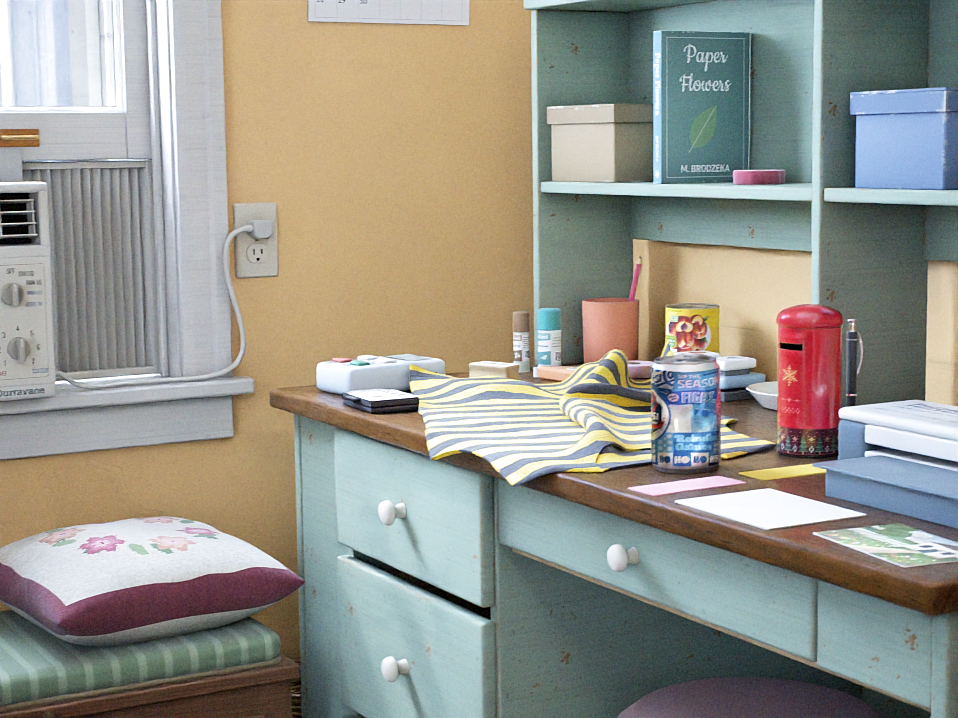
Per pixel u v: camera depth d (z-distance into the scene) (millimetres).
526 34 2882
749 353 2502
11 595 2312
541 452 1871
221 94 2617
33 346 2453
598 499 1714
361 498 2221
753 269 2481
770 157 2371
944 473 1593
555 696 2019
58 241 2614
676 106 2329
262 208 2680
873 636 1428
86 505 2598
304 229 2724
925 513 1535
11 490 2541
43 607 2203
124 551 2258
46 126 2571
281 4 2669
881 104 1960
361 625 2248
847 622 1454
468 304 2880
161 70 2616
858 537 1471
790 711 1889
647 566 1702
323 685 2420
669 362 1758
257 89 2663
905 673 1398
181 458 2663
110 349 2671
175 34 2581
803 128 2308
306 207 2722
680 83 2329
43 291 2452
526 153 2905
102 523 2411
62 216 2613
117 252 2659
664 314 2678
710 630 2120
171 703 2236
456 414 2127
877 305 2102
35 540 2348
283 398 2389
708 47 2345
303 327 2740
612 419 2032
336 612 2364
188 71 2594
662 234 2602
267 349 2714
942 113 1876
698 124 2349
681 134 2338
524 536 1905
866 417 1707
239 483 2713
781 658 2179
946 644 1353
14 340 2432
